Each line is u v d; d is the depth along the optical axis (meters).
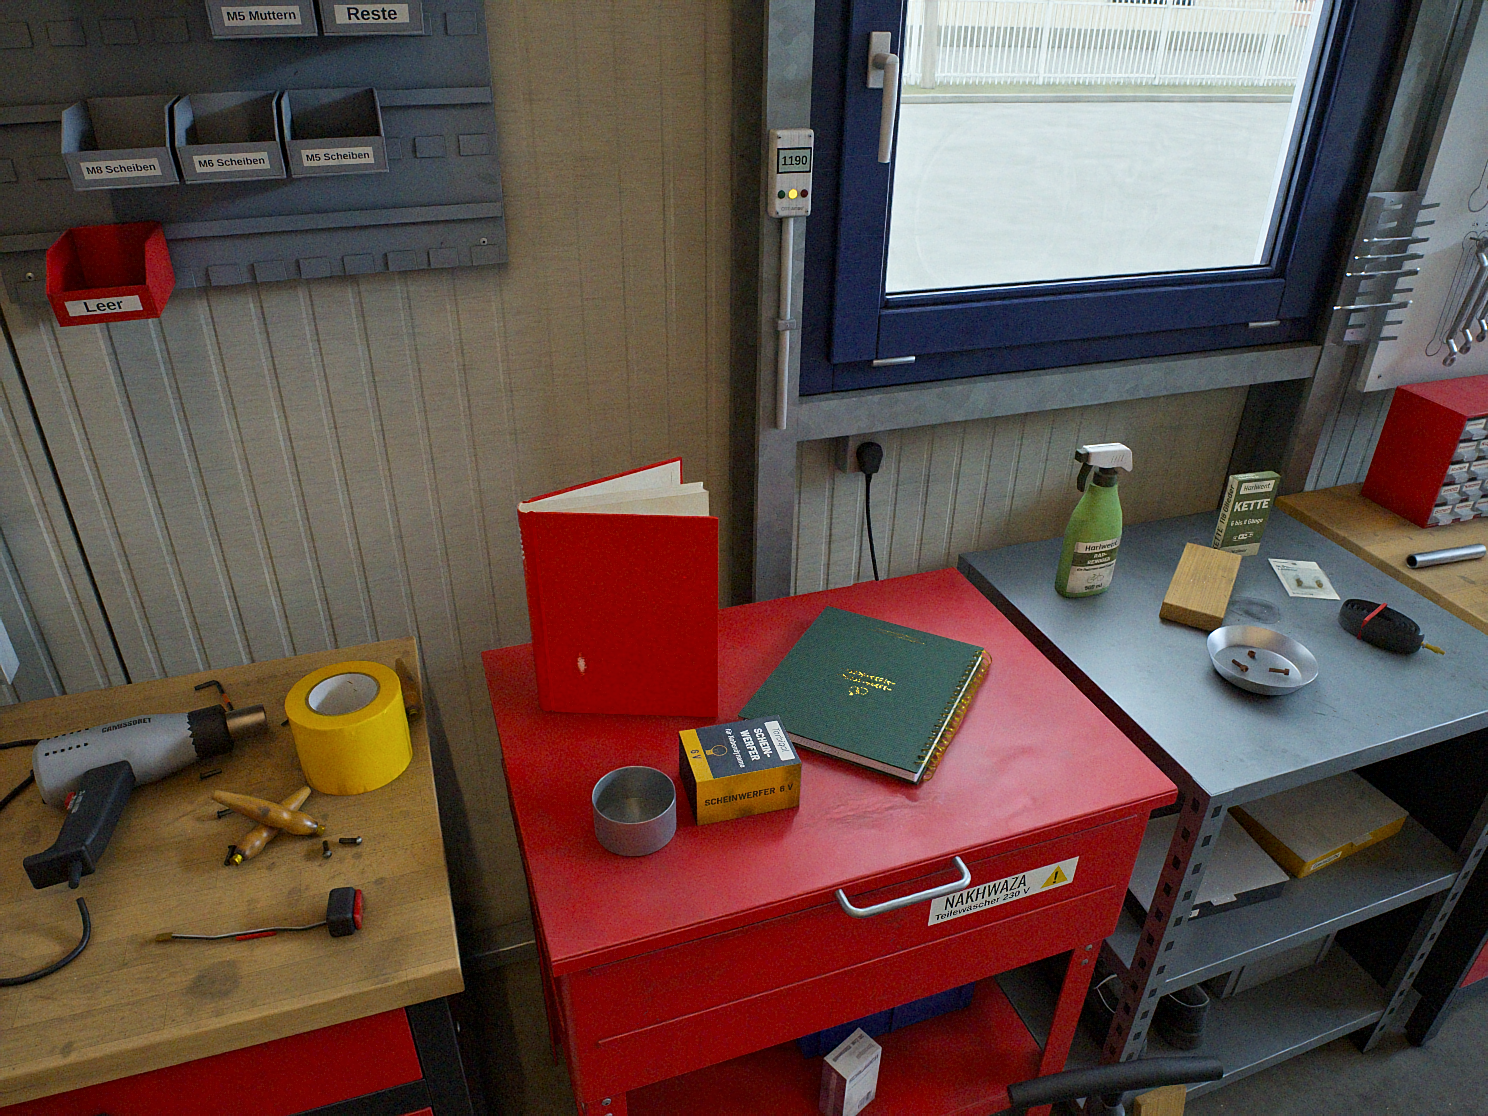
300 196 1.249
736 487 1.709
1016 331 1.593
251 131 1.183
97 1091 0.934
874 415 1.574
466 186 1.310
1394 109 1.624
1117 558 1.722
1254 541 1.727
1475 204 1.745
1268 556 1.739
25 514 1.345
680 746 1.169
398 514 1.531
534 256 1.416
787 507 1.597
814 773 1.210
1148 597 1.617
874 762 1.208
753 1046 1.187
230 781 1.199
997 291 1.563
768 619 1.491
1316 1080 1.805
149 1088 0.955
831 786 1.191
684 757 1.152
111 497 1.374
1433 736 1.357
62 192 1.158
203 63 1.146
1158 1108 1.606
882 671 1.352
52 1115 0.930
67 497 1.354
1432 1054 1.848
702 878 1.067
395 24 1.058
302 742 1.155
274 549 1.490
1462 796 1.693
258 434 1.403
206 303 1.301
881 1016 1.551
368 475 1.486
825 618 1.461
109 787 1.102
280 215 1.252
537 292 1.442
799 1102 1.480
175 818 1.144
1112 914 1.319
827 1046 1.541
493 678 1.356
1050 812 1.160
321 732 1.135
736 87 1.380
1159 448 2.002
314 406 1.411
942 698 1.303
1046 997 1.807
